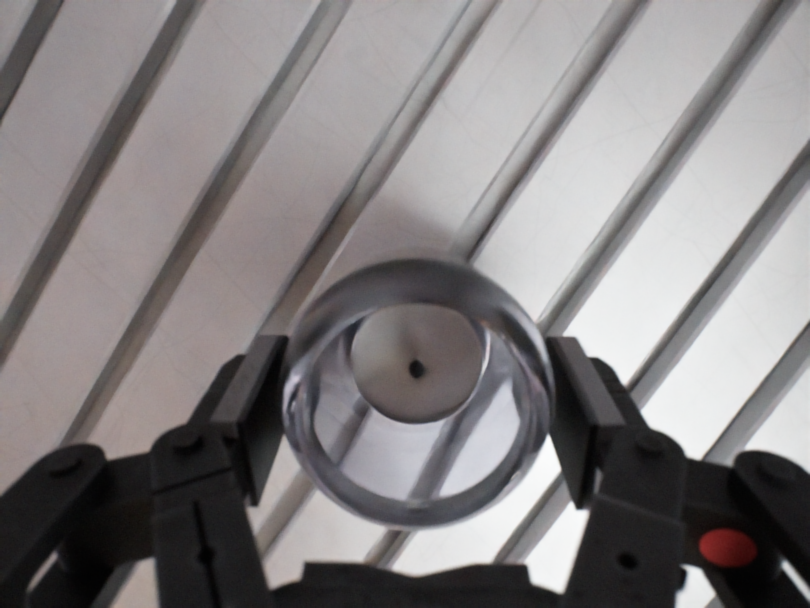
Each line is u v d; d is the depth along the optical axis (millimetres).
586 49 178
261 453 109
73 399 187
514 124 171
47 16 176
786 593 85
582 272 189
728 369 182
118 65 170
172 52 180
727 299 178
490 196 186
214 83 170
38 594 85
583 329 180
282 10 166
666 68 167
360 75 169
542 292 179
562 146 171
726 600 87
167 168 174
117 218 177
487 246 177
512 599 65
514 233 176
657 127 170
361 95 170
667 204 174
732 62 178
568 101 181
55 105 172
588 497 102
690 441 186
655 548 65
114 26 168
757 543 83
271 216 176
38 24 174
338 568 71
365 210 176
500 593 66
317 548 194
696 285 177
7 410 188
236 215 176
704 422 185
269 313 183
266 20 167
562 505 191
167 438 92
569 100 181
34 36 176
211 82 170
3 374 186
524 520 204
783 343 180
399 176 174
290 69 179
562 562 193
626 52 167
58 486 81
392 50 168
